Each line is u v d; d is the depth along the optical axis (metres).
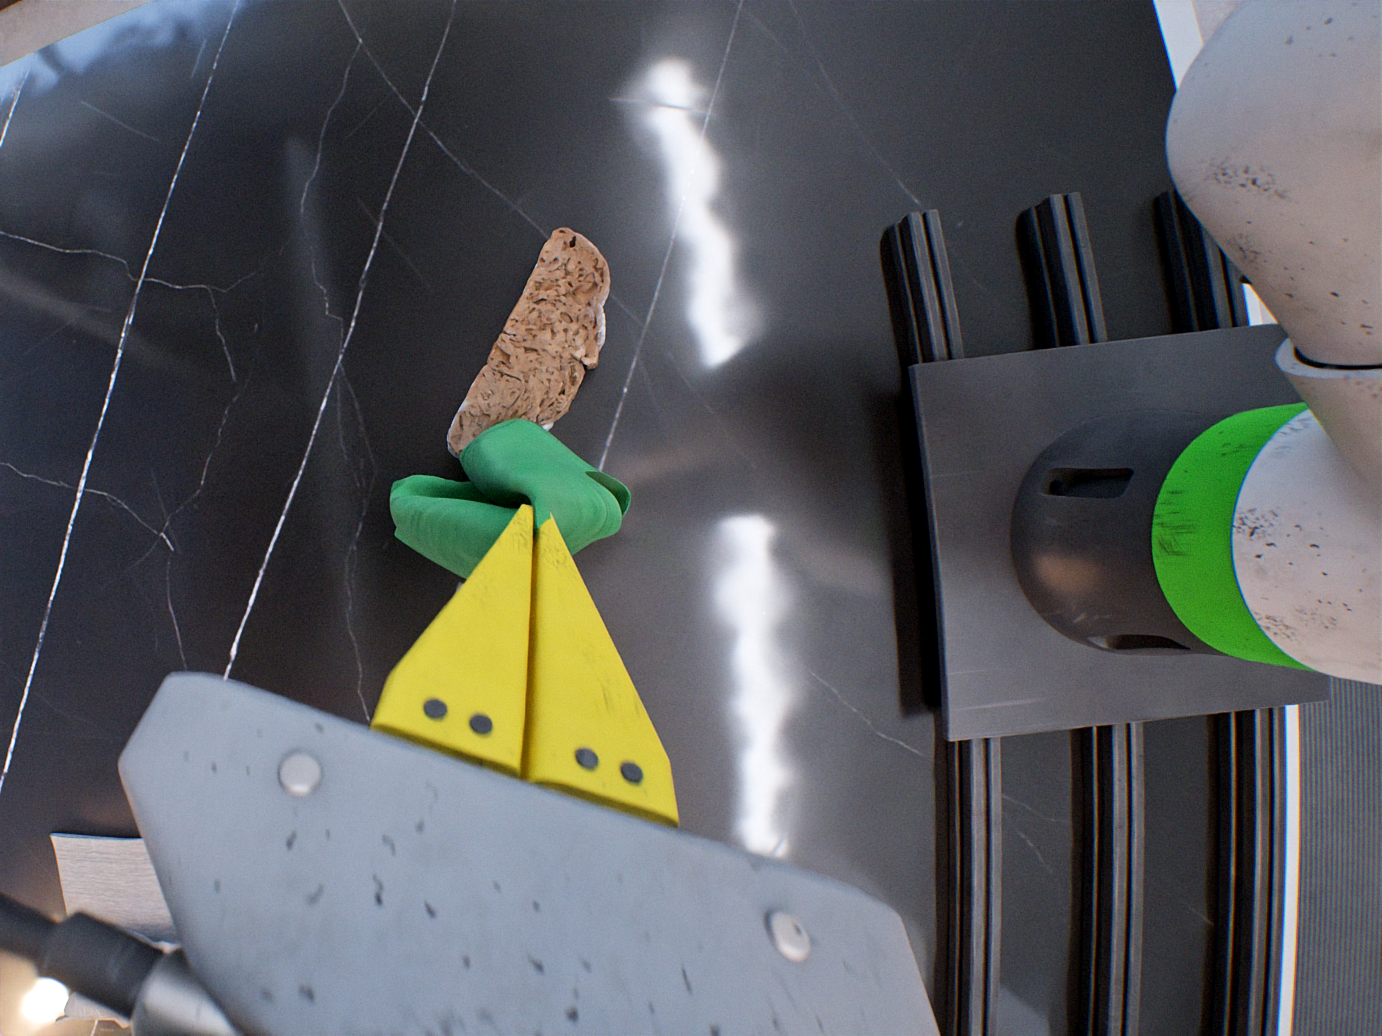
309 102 0.384
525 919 0.057
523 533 0.149
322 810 0.064
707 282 0.332
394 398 0.376
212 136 0.402
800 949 0.057
